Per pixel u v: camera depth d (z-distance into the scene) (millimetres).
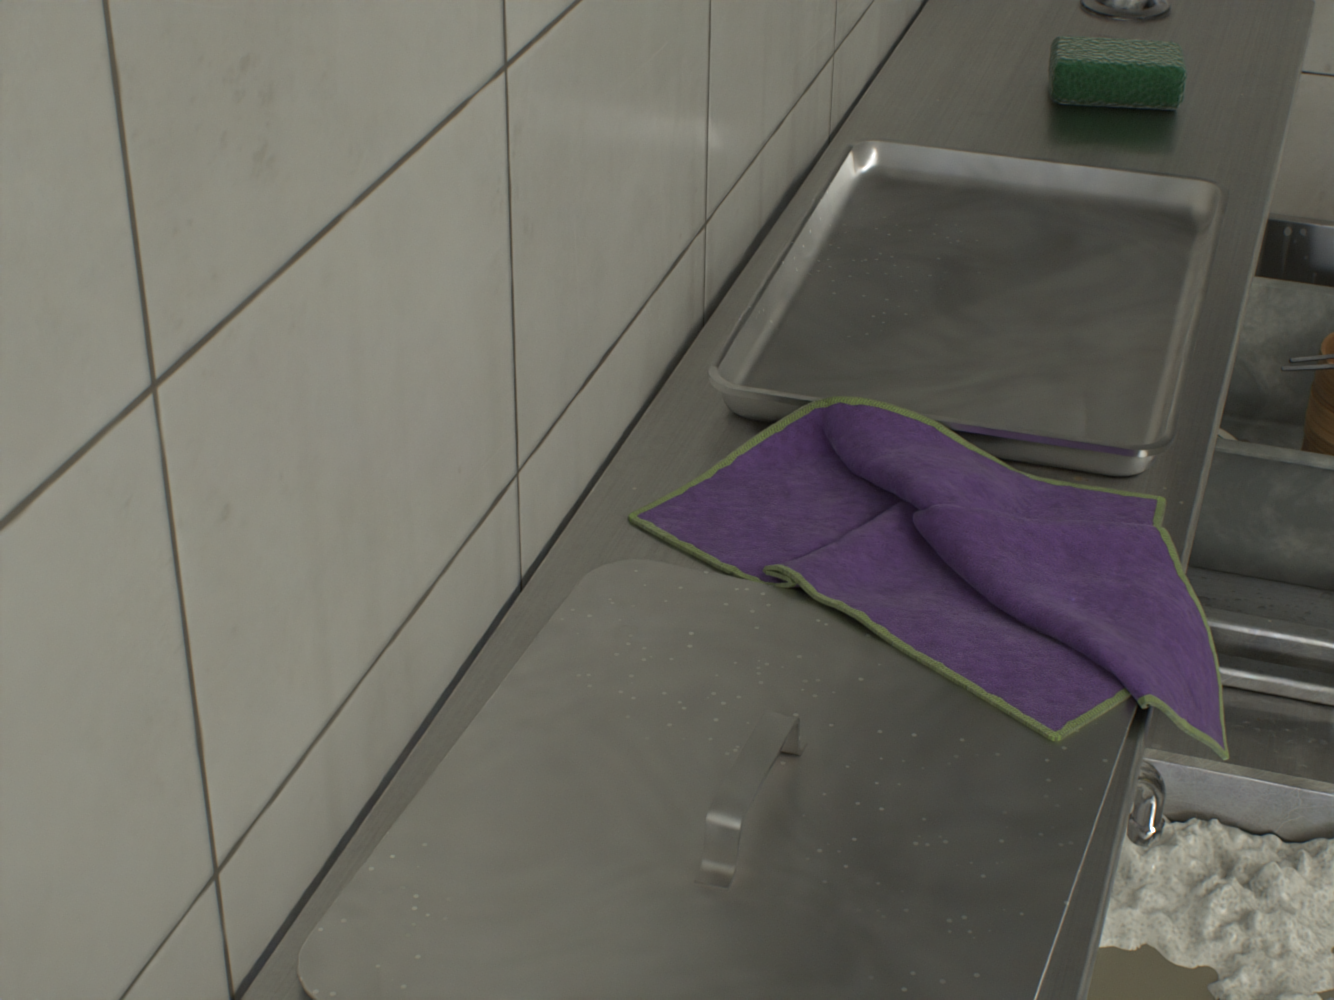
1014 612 1030
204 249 713
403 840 892
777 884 872
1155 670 996
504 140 954
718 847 873
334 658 874
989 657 1001
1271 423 2599
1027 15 1767
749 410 1193
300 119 763
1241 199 1465
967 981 828
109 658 700
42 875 683
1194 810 2101
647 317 1208
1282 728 2110
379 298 855
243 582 783
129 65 650
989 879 877
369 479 876
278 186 756
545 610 1046
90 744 698
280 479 798
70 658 677
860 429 1151
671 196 1212
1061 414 1206
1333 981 1939
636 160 1140
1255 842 2068
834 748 947
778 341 1275
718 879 872
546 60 987
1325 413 2336
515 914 856
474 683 996
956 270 1358
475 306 955
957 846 893
